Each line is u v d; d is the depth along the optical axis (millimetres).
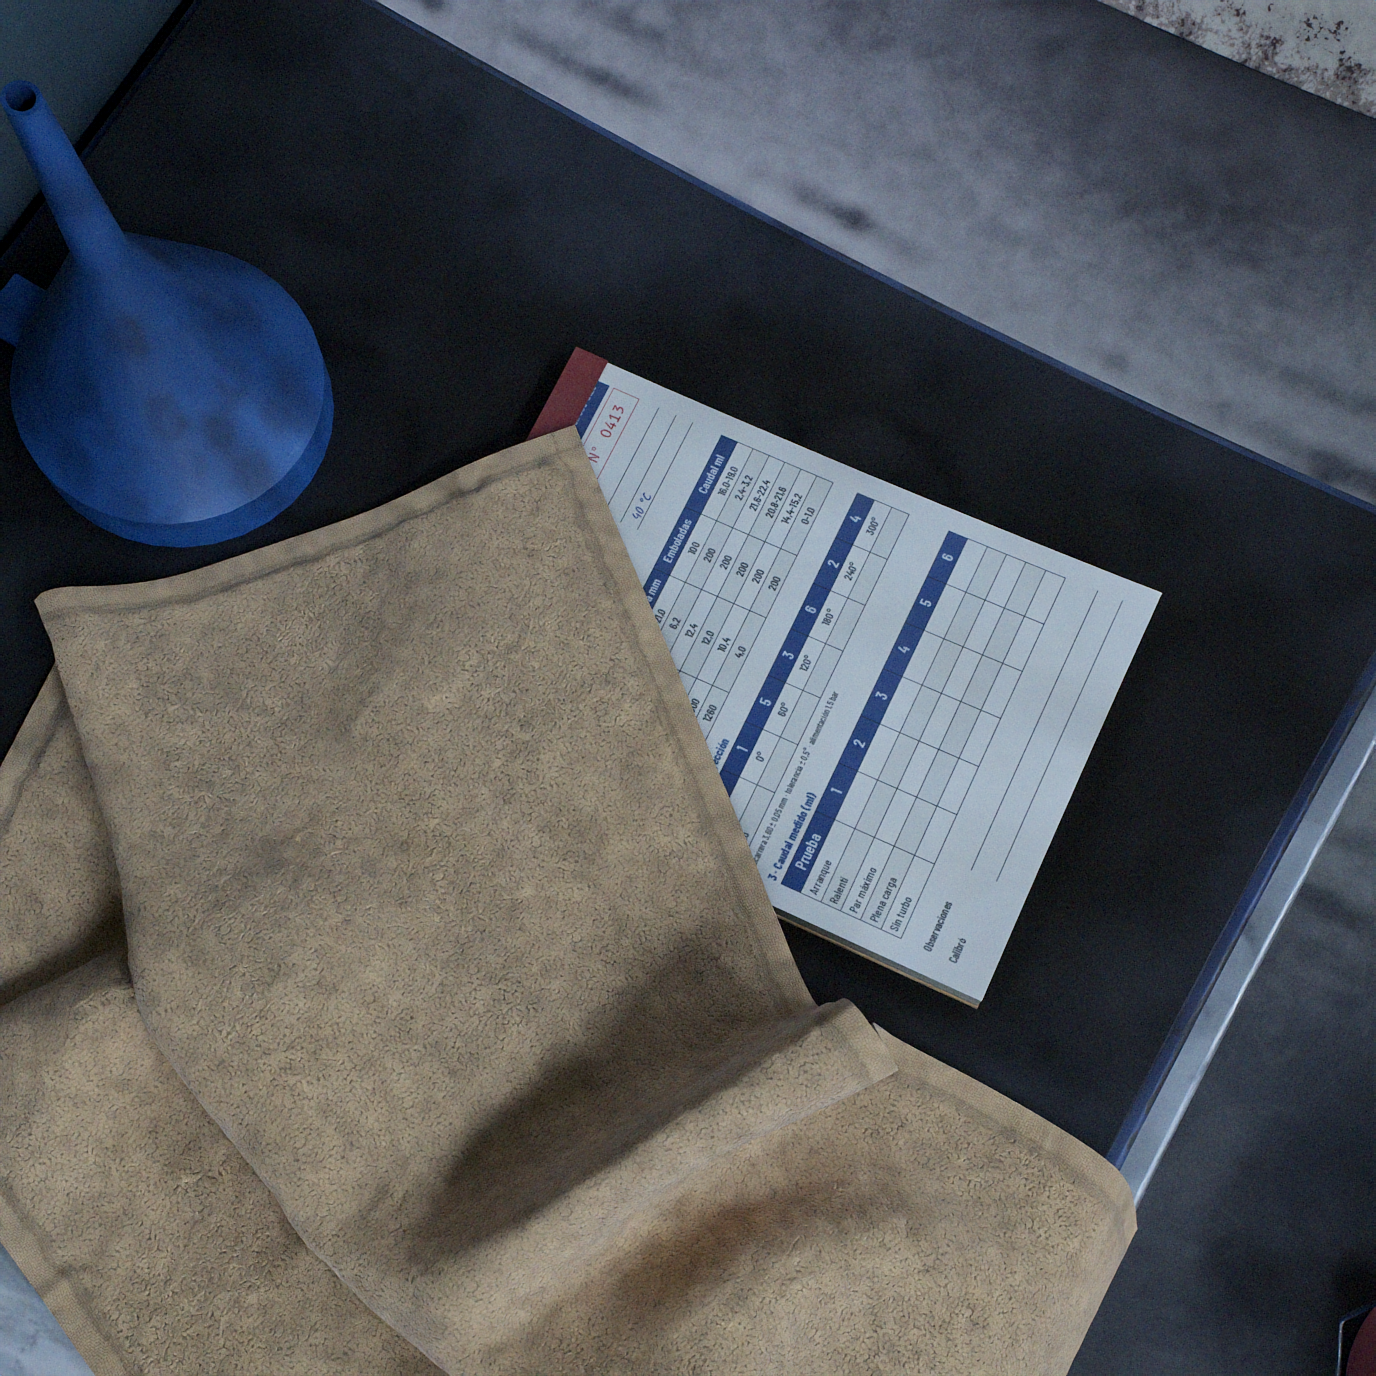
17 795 458
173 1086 432
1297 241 1560
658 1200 408
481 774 451
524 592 466
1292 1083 1338
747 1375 384
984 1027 439
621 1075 425
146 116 523
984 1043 438
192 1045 411
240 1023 412
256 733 460
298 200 515
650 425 484
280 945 417
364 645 466
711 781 448
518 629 463
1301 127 1593
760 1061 388
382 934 430
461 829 449
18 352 476
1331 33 1543
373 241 511
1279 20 1557
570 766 450
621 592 466
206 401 451
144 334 435
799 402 494
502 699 456
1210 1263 1298
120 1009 420
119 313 431
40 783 459
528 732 453
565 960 440
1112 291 1550
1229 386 1520
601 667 459
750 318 503
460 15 1642
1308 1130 1327
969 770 452
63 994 425
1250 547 479
